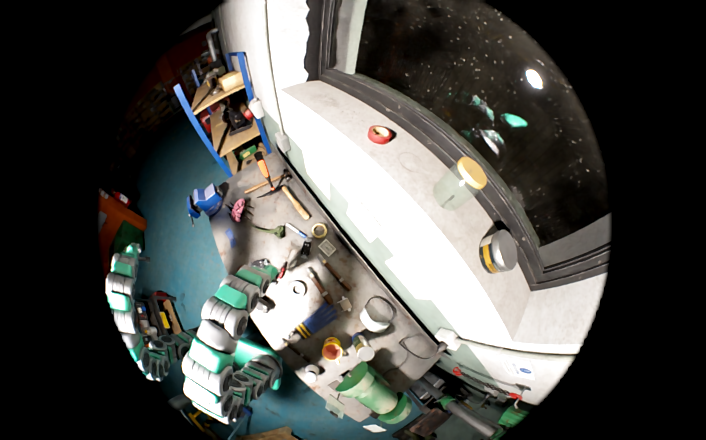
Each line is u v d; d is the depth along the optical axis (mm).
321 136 408
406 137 358
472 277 244
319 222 842
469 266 245
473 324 304
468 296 278
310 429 735
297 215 840
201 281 1261
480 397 587
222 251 693
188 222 1479
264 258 725
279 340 581
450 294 337
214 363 133
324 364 566
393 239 431
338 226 840
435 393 596
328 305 689
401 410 339
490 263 226
